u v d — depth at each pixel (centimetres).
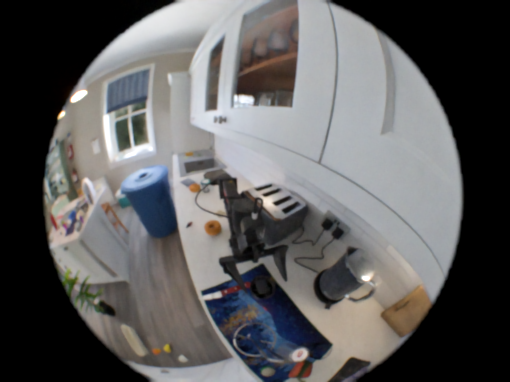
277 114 25.3
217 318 31.7
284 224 52.4
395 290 21.2
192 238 60.6
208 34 33.9
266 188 75.9
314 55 11.6
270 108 26.8
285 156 27.9
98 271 49.7
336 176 18.7
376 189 12.8
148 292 85.0
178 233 162.9
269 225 52.2
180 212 74.7
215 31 29.7
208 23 45.2
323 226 55.4
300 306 37.0
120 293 64.9
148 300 77.3
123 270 83.4
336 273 34.2
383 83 5.7
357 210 16.5
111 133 129.7
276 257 29.8
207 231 61.9
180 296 94.8
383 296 26.4
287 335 27.0
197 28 51.1
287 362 16.5
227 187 53.0
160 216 133.9
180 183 103.2
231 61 32.3
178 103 131.3
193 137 173.8
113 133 134.2
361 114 11.3
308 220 67.6
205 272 47.1
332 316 30.8
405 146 7.3
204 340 61.3
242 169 121.4
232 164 139.4
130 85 95.1
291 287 44.3
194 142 179.1
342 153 16.3
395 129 8.0
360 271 26.8
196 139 178.2
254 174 105.1
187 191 94.2
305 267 52.0
